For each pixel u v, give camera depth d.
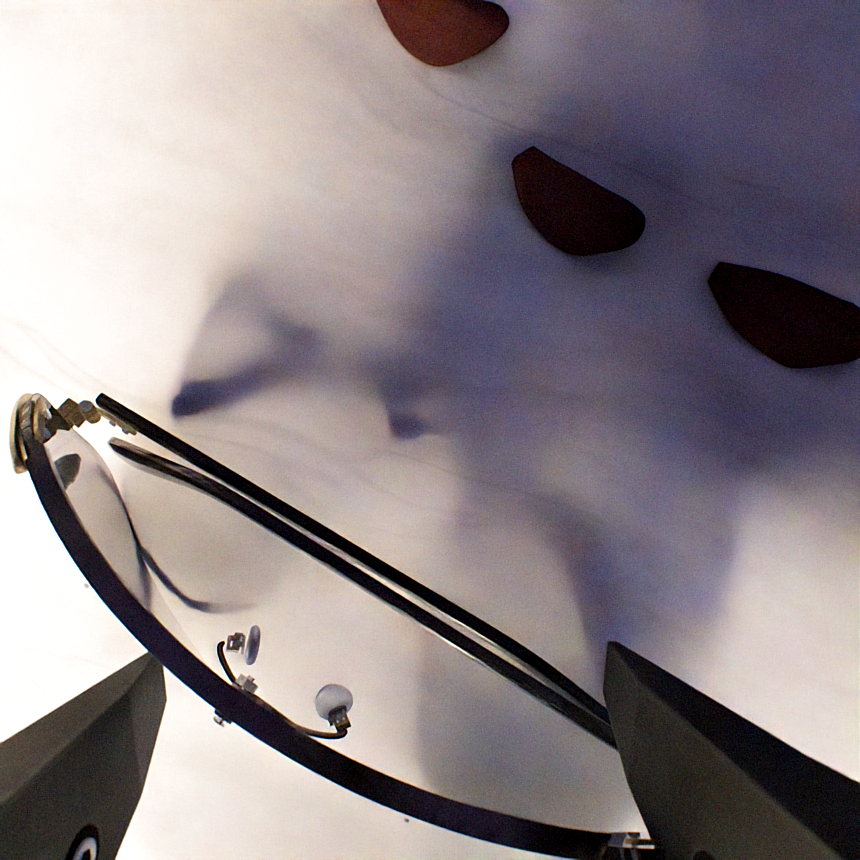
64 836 0.089
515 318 0.188
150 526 0.177
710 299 0.186
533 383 0.182
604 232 0.184
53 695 0.167
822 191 0.193
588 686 0.160
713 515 0.169
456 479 0.176
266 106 0.214
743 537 0.167
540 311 0.188
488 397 0.182
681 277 0.188
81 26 0.228
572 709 0.129
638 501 0.171
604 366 0.182
